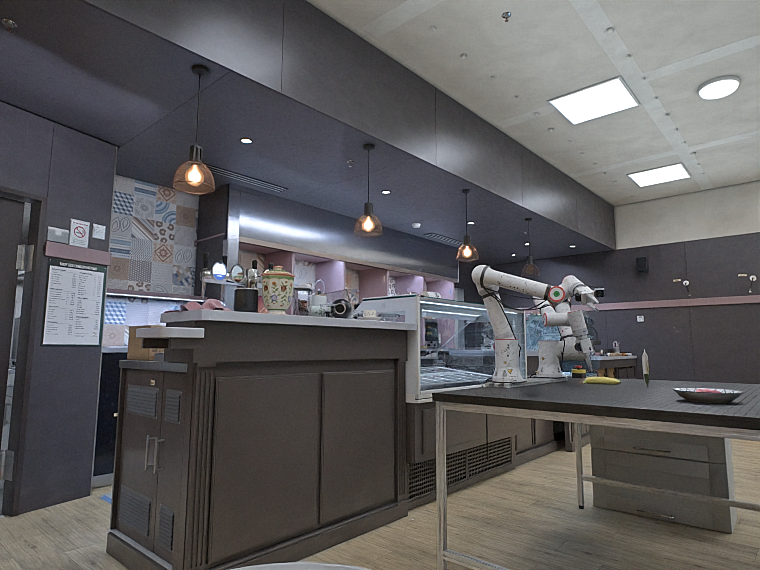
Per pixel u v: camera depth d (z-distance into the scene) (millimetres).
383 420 2973
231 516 2171
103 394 3660
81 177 3511
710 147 5439
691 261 6925
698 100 4411
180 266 4766
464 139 4488
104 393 3665
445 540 2024
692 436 2936
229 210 4558
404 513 3021
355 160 4030
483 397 1937
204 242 4809
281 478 2385
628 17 3310
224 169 4236
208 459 2103
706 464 2873
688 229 6987
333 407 2676
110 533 2486
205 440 2106
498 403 1893
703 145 5384
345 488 2696
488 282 2550
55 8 2232
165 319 2253
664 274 7136
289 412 2452
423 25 3399
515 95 4335
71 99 3053
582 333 2644
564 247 7466
